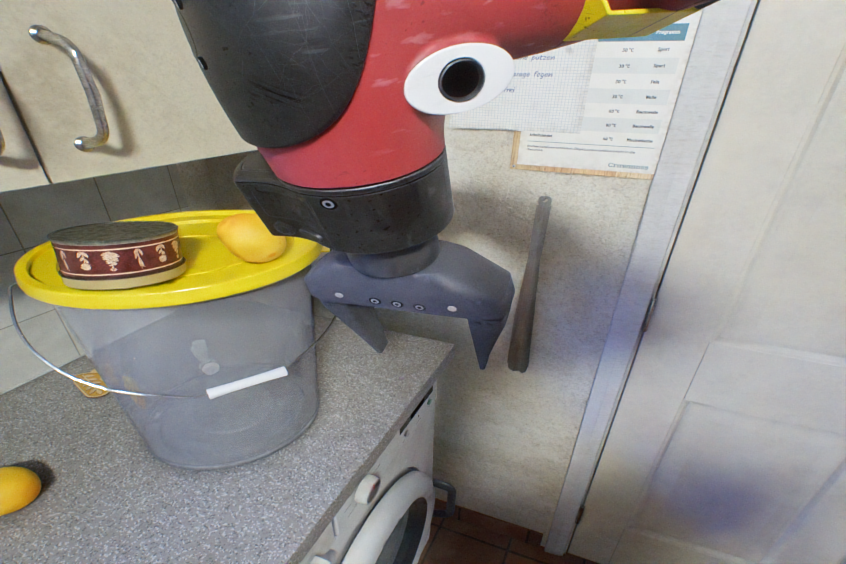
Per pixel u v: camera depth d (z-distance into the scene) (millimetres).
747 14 581
